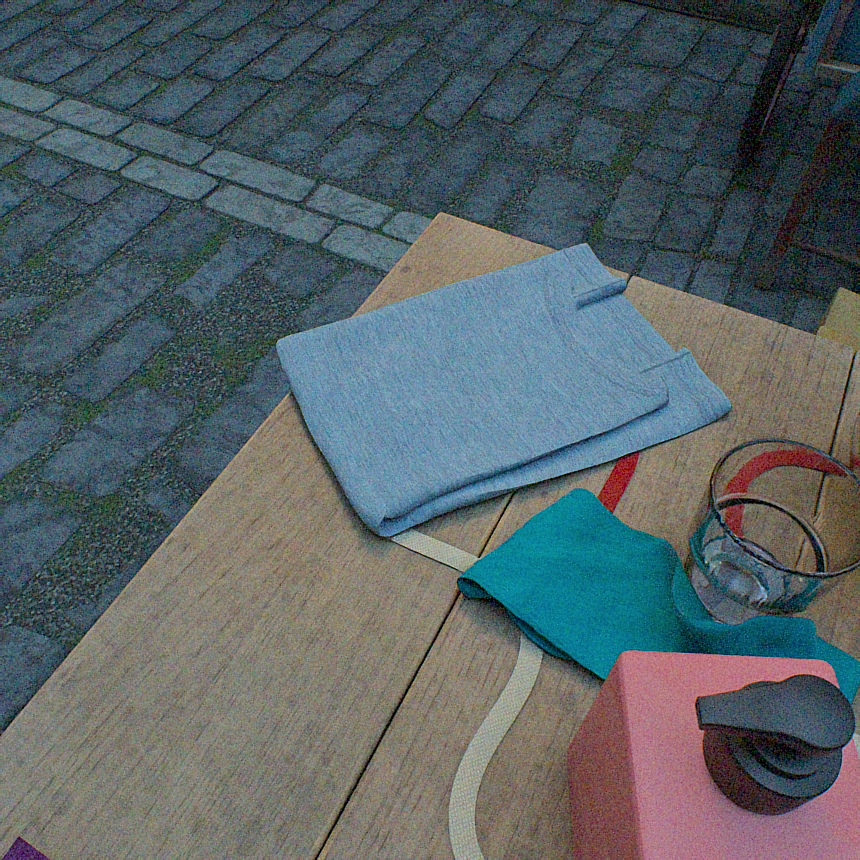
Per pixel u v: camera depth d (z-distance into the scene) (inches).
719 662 10.84
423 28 92.14
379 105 81.06
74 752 14.69
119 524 49.56
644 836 9.49
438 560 17.26
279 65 86.00
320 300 62.56
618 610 16.36
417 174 73.78
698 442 19.45
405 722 15.11
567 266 23.26
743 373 20.92
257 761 14.63
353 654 15.94
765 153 76.24
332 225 68.68
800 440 19.53
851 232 68.74
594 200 71.44
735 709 8.35
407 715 15.19
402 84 83.76
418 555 17.38
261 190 71.71
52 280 63.81
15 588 46.64
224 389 56.72
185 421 54.82
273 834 13.86
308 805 14.16
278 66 85.86
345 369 20.25
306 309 61.87
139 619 16.36
